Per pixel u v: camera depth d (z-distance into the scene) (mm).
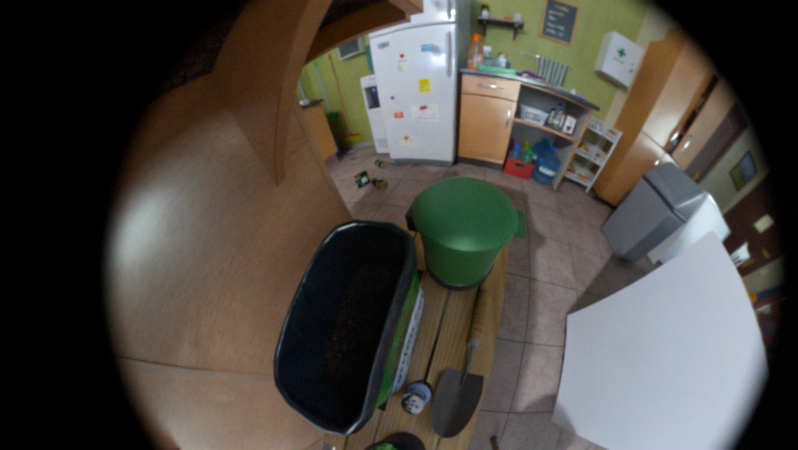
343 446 176
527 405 493
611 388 232
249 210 141
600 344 356
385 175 1251
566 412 350
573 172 1161
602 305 405
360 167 1383
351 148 1763
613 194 1001
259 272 186
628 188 845
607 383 255
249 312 164
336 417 100
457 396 248
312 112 801
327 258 190
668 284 154
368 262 268
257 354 171
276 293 232
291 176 204
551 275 789
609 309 364
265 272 201
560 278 779
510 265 819
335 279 214
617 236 804
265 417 138
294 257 273
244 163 100
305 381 131
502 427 453
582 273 792
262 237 182
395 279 244
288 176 197
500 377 568
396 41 347
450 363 285
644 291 232
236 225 123
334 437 184
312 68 584
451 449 193
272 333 218
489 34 398
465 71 540
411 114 880
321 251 176
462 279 301
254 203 147
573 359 465
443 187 236
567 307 699
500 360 604
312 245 321
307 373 144
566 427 303
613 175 854
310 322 167
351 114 1282
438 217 207
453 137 1027
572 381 412
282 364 110
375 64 493
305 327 157
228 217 105
